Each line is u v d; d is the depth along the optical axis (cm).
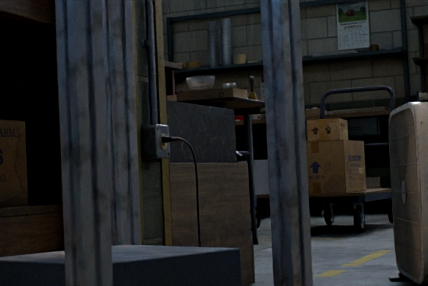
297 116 132.6
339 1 891.9
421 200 265.9
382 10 883.5
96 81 109.9
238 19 936.1
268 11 133.3
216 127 305.7
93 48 110.0
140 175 236.6
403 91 874.6
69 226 109.4
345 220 726.4
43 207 221.3
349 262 379.9
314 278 326.7
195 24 953.0
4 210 206.7
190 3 955.7
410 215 284.1
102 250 109.1
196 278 128.6
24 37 246.3
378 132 806.7
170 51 954.9
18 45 246.9
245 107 507.0
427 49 837.4
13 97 247.2
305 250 131.9
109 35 160.9
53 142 242.5
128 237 159.4
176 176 267.4
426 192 265.9
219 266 131.5
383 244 466.7
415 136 268.4
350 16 893.7
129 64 161.7
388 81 880.0
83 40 109.0
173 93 337.2
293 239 130.5
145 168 240.4
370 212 852.7
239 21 935.7
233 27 937.9
